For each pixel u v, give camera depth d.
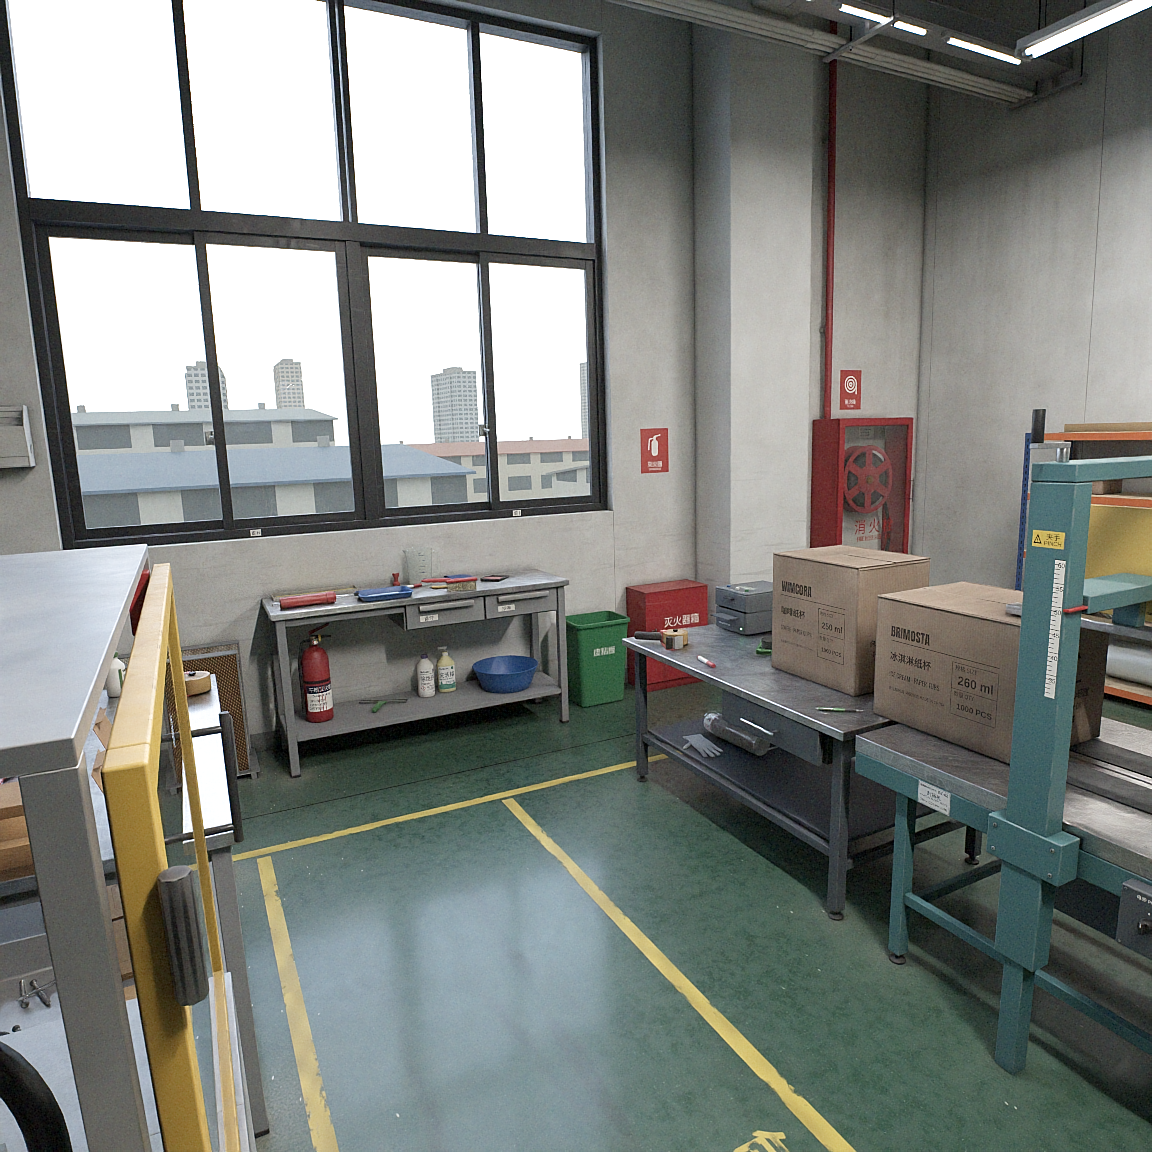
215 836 1.595
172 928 0.327
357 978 2.283
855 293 5.364
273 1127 1.775
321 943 2.450
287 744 4.023
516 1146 1.713
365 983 2.261
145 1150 0.327
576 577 4.712
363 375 4.058
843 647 2.632
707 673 2.929
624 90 4.395
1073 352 4.721
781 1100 1.812
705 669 2.979
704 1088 1.855
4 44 3.198
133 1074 0.324
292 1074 1.930
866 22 3.920
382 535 4.154
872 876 2.728
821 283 5.219
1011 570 5.250
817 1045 1.975
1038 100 4.725
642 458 4.796
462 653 4.455
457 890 2.727
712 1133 1.730
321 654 3.827
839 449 5.164
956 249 5.350
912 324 5.645
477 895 2.693
